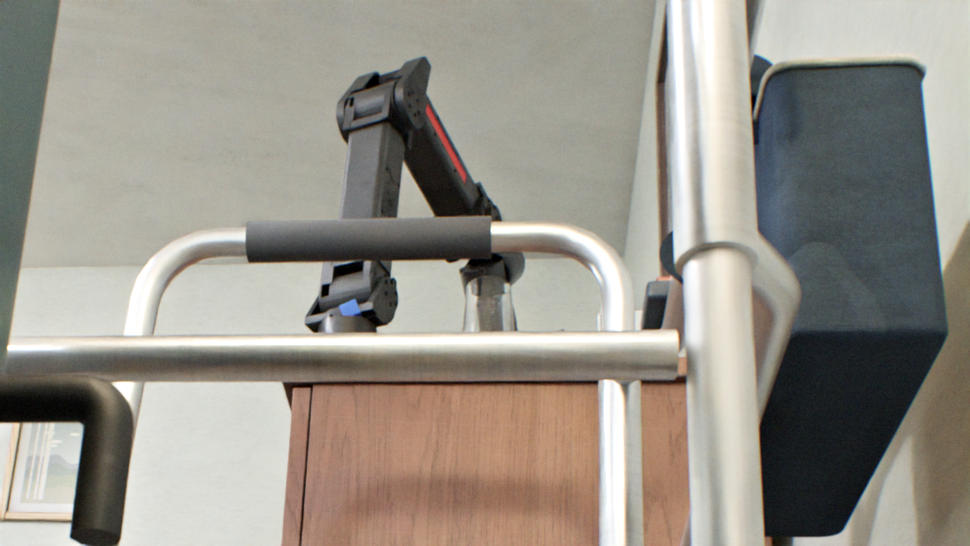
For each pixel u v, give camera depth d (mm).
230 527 3597
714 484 528
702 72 590
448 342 568
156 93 3253
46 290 3935
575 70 3084
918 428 927
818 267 717
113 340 591
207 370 584
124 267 3926
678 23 607
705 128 580
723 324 550
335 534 1410
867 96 748
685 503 1370
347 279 1566
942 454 873
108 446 332
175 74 3189
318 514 1421
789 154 744
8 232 370
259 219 3677
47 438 3757
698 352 552
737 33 598
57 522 3672
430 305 3746
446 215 1861
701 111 583
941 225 882
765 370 687
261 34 3052
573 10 2922
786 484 860
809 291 713
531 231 1192
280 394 3714
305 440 1454
